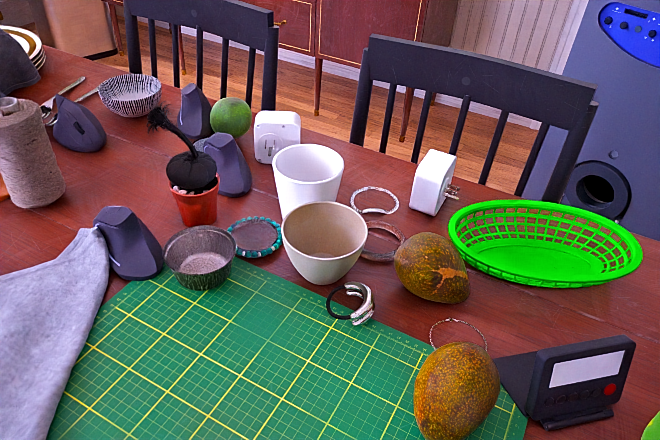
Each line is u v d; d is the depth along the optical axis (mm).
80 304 573
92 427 471
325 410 495
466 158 2238
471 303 611
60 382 489
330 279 598
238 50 3014
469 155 2258
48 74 1016
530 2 2186
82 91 969
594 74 1472
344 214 633
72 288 594
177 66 1144
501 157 2258
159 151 827
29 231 670
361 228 613
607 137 1518
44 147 660
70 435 465
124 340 545
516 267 655
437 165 700
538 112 835
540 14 2194
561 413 495
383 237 695
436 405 449
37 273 610
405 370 533
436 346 562
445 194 720
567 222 692
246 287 610
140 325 561
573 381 484
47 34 2662
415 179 702
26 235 664
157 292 598
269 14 959
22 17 3129
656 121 1403
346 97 2623
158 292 598
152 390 502
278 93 2622
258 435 473
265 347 547
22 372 504
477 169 2176
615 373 495
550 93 809
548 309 610
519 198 776
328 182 617
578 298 626
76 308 569
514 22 2259
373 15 2013
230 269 615
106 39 2797
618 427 499
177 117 894
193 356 534
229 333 558
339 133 2349
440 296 579
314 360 537
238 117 798
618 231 658
